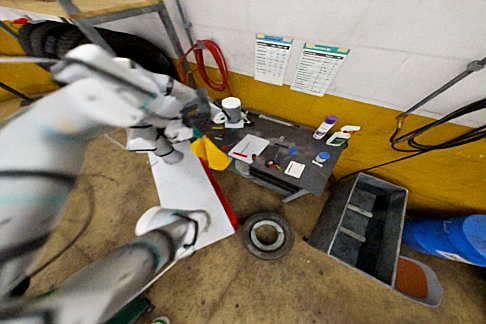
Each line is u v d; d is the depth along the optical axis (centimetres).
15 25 230.9
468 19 46.3
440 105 67.9
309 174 91.4
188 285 122.8
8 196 18.6
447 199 115.9
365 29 58.5
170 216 50.5
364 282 121.6
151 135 72.0
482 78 55.2
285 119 122.3
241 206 160.5
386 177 127.5
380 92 74.7
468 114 65.9
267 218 140.4
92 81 22.9
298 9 62.7
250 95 120.0
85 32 64.6
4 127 25.3
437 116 72.1
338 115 97.5
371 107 83.1
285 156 99.9
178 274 127.2
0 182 18.8
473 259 95.4
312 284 121.5
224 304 115.6
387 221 109.5
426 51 56.0
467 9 45.0
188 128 45.2
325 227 113.0
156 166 108.5
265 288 120.7
